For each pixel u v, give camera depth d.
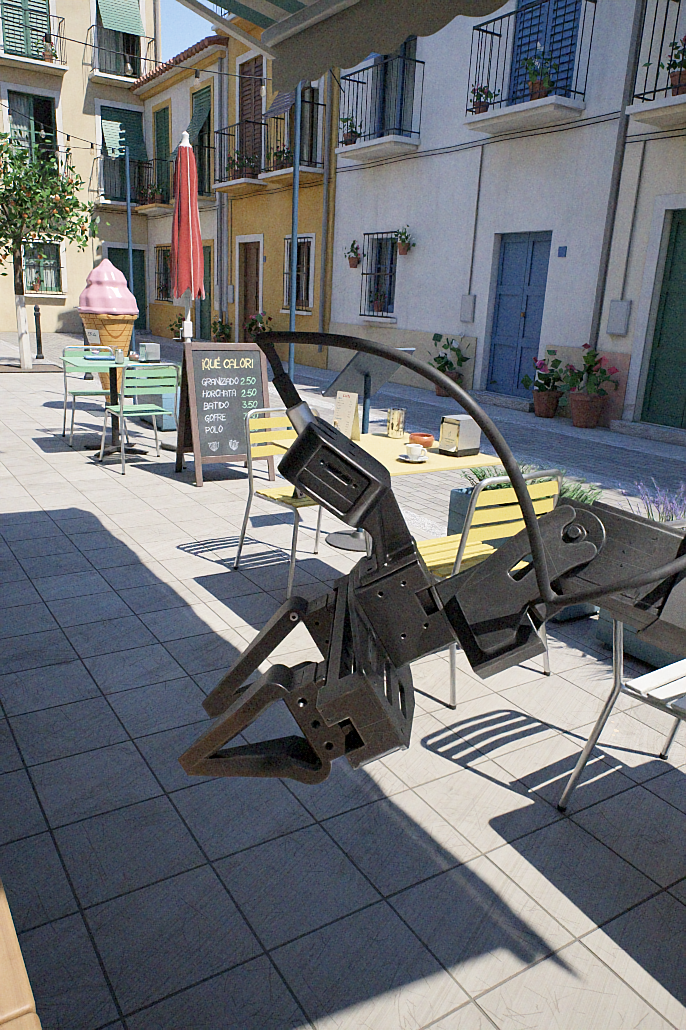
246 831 1.999
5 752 2.284
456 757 2.365
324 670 0.340
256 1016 1.495
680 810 2.173
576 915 1.779
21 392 9.519
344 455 0.337
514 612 0.341
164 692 2.661
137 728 2.438
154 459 6.213
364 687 0.309
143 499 5.040
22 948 1.623
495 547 3.646
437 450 3.208
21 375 11.185
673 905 1.825
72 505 4.828
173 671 2.809
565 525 0.346
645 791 2.247
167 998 1.526
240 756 0.361
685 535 0.334
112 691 2.652
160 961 1.606
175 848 1.927
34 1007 0.475
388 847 1.966
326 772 0.346
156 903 1.754
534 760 2.371
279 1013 1.503
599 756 2.410
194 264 6.259
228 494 5.264
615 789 2.249
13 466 5.753
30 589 3.489
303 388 11.325
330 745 0.344
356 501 0.342
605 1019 1.526
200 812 2.063
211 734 0.357
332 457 0.339
